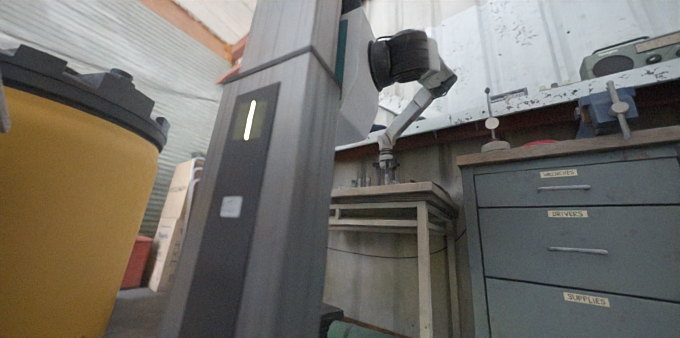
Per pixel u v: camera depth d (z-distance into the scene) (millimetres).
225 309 317
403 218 1373
